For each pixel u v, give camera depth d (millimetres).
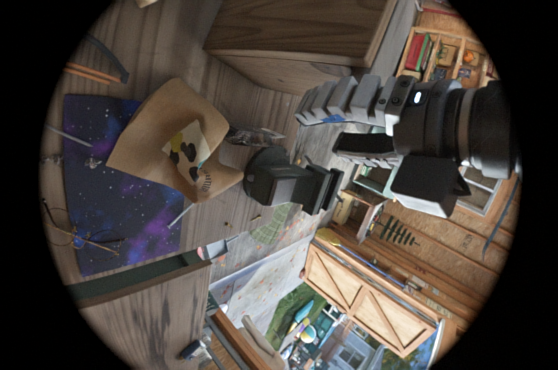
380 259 3331
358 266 2950
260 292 2869
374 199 3934
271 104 425
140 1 191
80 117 211
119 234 299
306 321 4885
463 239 2991
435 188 85
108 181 261
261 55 222
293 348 6367
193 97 263
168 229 362
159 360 489
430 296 2650
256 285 2691
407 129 99
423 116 92
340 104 121
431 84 95
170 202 344
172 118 264
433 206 88
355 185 3952
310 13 176
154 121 257
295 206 2578
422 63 2839
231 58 276
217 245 1829
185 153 280
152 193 315
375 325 2959
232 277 2203
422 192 88
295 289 3888
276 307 3626
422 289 2723
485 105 72
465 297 2786
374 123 118
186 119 271
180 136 283
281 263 2968
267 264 2670
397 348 2756
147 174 290
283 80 283
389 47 186
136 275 426
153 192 316
